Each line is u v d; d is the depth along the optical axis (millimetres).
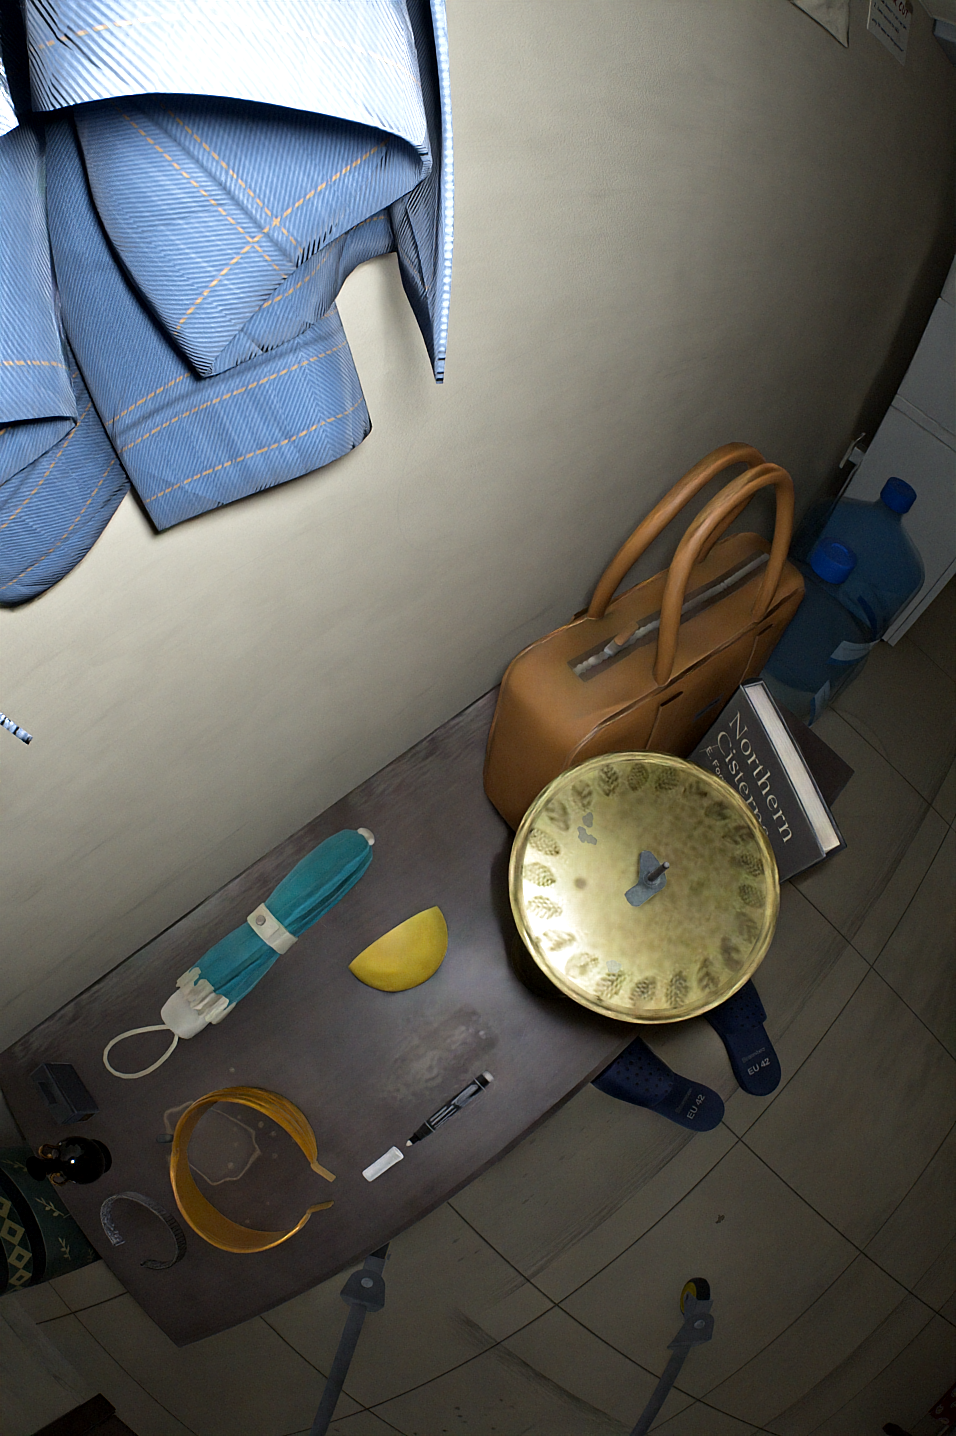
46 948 390
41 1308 482
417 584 423
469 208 216
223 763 409
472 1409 491
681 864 245
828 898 936
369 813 537
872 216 416
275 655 370
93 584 239
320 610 371
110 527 226
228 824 470
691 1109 749
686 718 416
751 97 213
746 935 228
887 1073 767
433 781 553
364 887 502
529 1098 415
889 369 883
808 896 940
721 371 484
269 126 85
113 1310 529
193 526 259
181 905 505
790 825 346
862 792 1040
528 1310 607
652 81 184
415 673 514
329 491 304
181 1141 357
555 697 359
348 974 464
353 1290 563
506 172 208
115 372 146
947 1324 413
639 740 390
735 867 243
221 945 433
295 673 398
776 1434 356
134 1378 437
